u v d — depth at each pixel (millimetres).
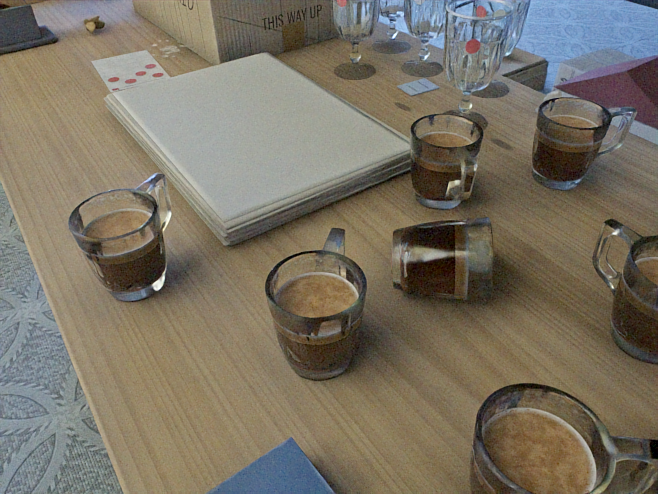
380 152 691
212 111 785
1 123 837
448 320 520
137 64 996
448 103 855
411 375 474
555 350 490
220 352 497
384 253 594
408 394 459
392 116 827
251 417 446
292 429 437
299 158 685
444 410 447
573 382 465
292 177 653
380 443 426
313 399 458
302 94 820
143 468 415
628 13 3660
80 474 1320
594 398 452
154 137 732
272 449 392
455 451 420
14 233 2027
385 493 397
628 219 629
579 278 558
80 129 818
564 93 2002
